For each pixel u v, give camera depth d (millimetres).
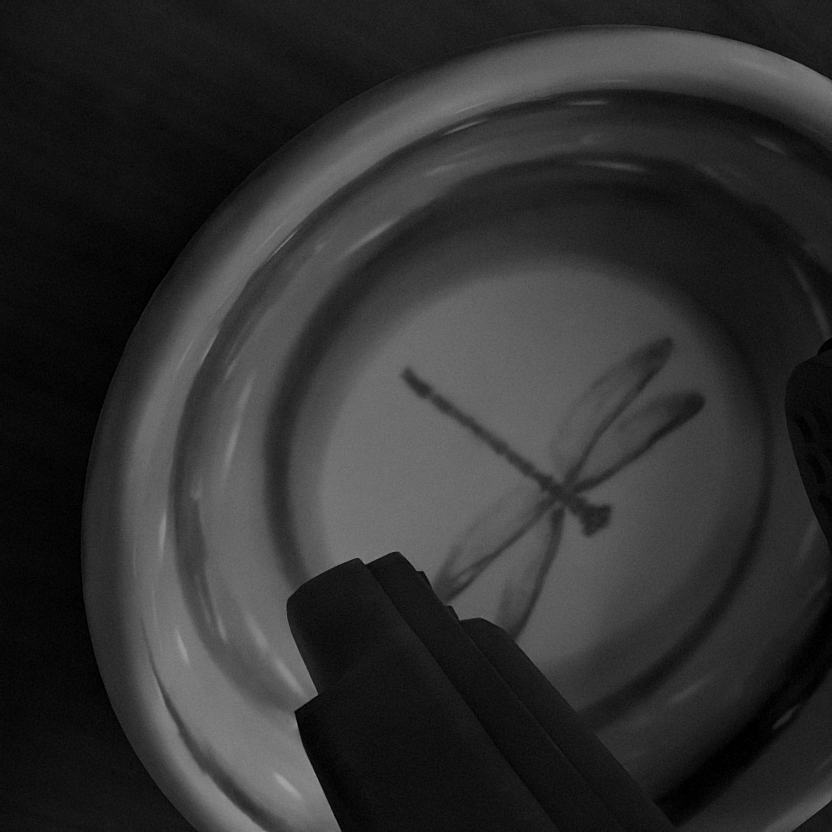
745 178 169
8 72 159
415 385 173
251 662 175
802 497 189
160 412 152
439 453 176
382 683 120
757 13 178
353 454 173
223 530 170
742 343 181
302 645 140
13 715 184
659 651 192
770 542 190
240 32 164
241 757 172
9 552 177
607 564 187
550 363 176
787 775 189
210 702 170
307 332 166
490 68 147
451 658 122
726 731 192
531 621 187
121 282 170
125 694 159
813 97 156
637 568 188
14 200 164
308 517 174
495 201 166
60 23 159
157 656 161
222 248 147
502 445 178
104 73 162
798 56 181
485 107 151
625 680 192
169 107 165
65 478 176
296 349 166
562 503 182
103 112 163
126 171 166
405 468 176
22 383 171
